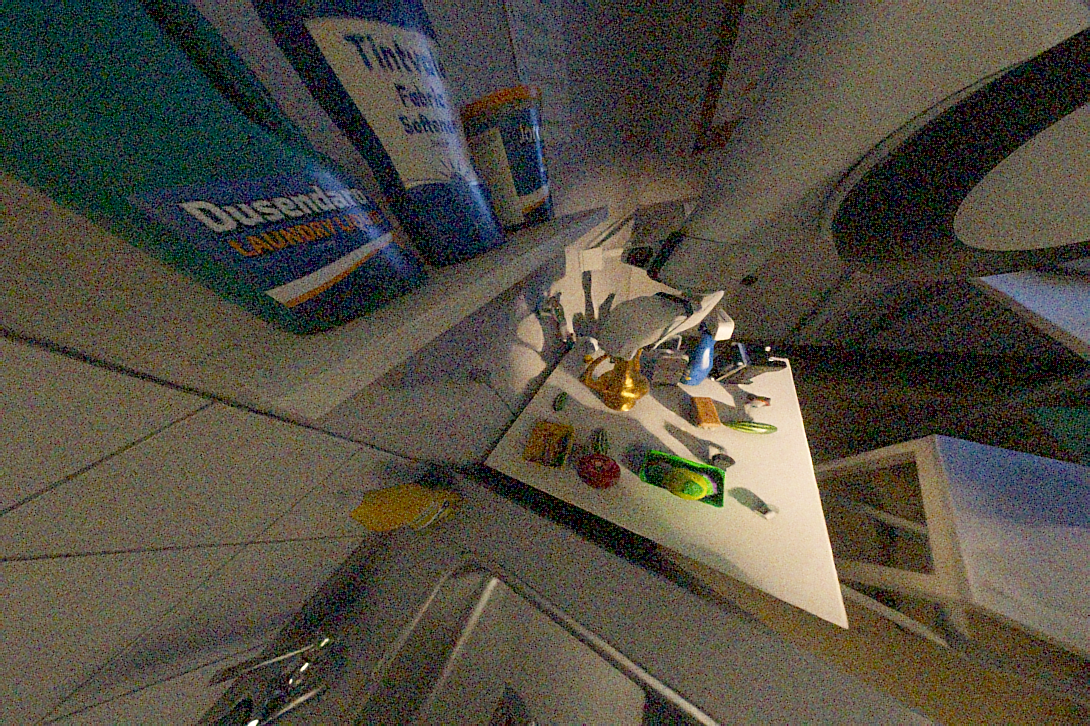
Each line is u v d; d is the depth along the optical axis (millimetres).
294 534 263
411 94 149
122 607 178
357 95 137
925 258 103
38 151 73
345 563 325
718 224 174
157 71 80
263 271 114
